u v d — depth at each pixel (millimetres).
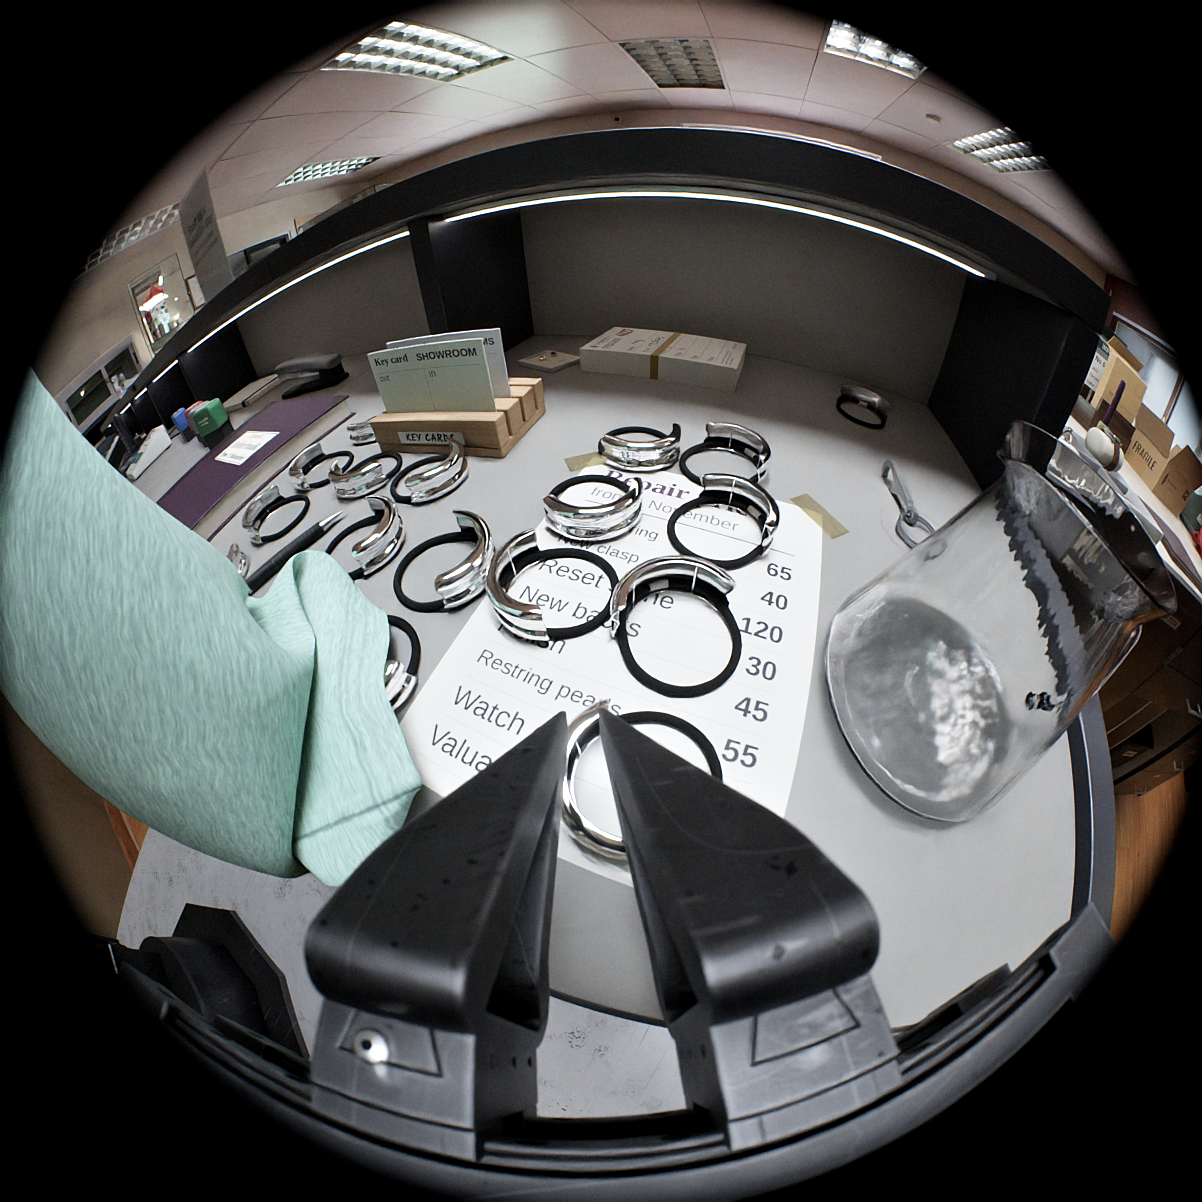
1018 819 94
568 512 188
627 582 159
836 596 176
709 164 139
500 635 169
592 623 167
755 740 136
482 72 894
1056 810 88
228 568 102
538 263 377
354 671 131
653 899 60
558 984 86
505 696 151
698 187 182
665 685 148
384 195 181
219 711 77
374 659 137
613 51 787
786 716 141
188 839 71
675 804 54
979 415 237
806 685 148
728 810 50
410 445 269
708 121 1827
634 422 282
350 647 141
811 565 188
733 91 1232
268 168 1059
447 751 137
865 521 210
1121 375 224
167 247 1031
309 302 464
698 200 271
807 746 133
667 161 144
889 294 273
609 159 150
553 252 361
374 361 228
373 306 463
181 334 323
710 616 171
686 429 274
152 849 189
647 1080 135
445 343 209
